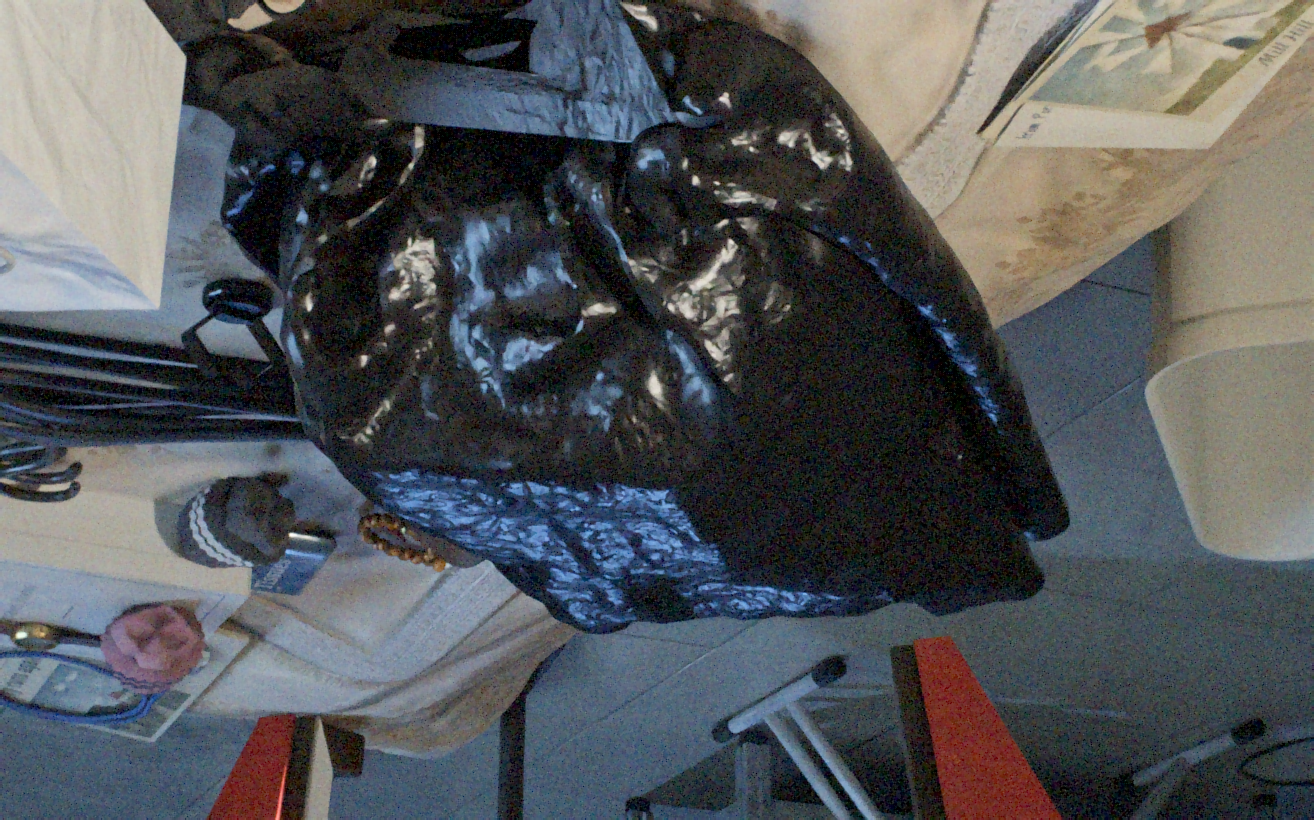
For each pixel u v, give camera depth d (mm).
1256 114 1400
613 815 4665
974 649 3814
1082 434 3095
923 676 226
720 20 1212
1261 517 1994
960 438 1507
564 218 1272
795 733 4200
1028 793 208
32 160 1114
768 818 4137
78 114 1169
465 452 1310
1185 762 4247
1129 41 1216
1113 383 2962
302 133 1303
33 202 1133
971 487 1520
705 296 1255
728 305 1261
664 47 1213
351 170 1302
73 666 2198
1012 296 1612
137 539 1892
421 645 2066
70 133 1160
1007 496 1564
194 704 2282
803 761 4013
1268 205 1683
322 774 230
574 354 1282
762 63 1205
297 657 2134
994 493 1541
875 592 1502
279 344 1662
